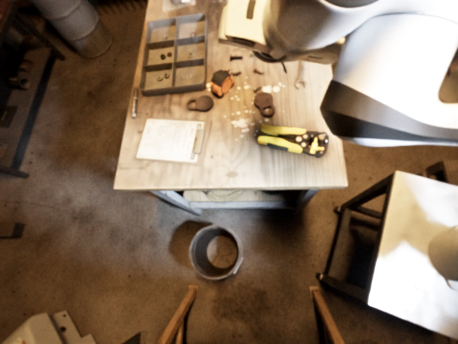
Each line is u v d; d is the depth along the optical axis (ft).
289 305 4.348
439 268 2.183
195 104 2.680
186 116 2.697
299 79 2.596
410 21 0.634
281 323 4.277
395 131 0.702
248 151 2.439
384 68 0.677
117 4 7.498
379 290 2.238
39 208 5.837
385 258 2.315
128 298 4.825
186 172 2.470
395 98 0.681
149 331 4.568
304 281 4.436
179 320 3.697
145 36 3.224
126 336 4.602
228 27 0.979
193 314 4.545
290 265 4.561
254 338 4.266
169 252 4.998
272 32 0.875
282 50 0.919
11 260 5.500
